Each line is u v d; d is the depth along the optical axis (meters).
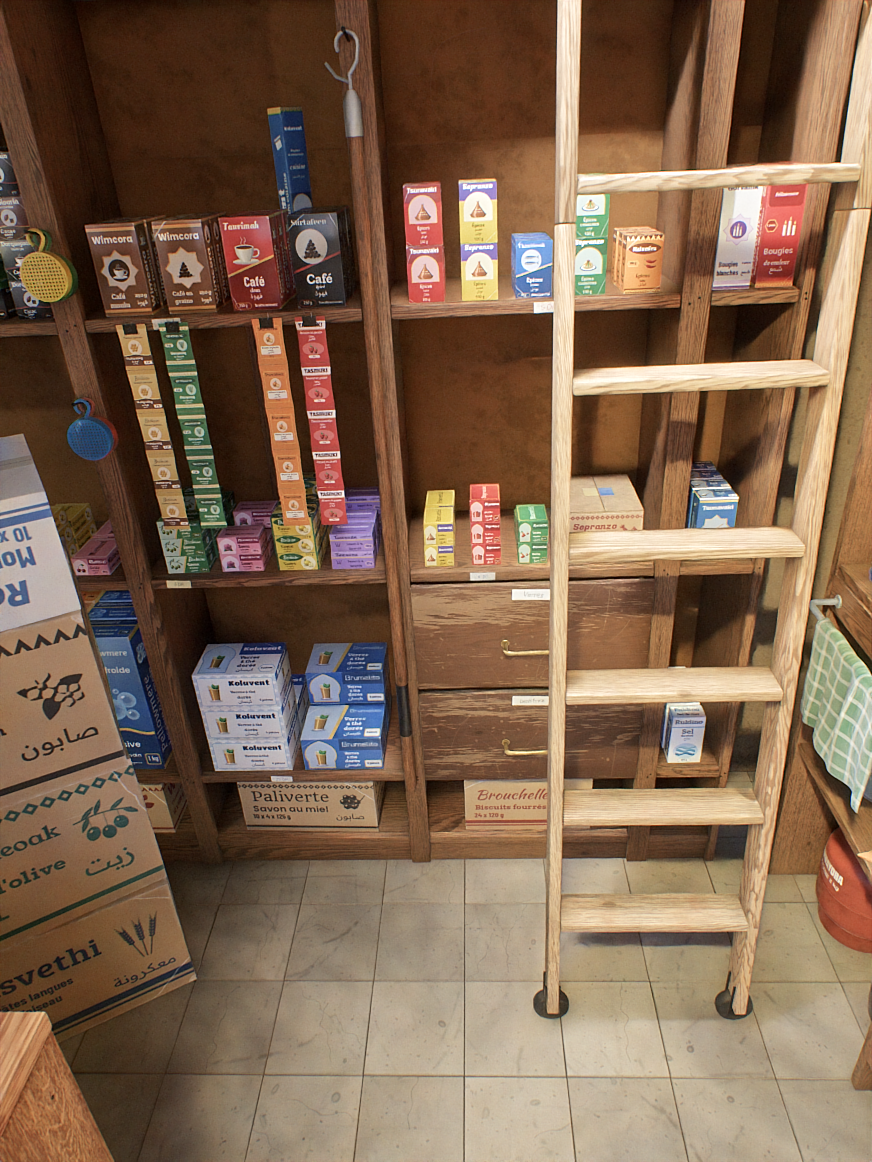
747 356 1.572
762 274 1.329
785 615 1.254
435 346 1.679
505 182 1.522
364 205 1.241
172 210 1.567
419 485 1.835
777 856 1.893
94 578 1.651
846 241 1.019
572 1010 1.652
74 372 1.421
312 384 1.409
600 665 1.667
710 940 1.779
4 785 1.352
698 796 1.416
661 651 1.669
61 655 1.302
